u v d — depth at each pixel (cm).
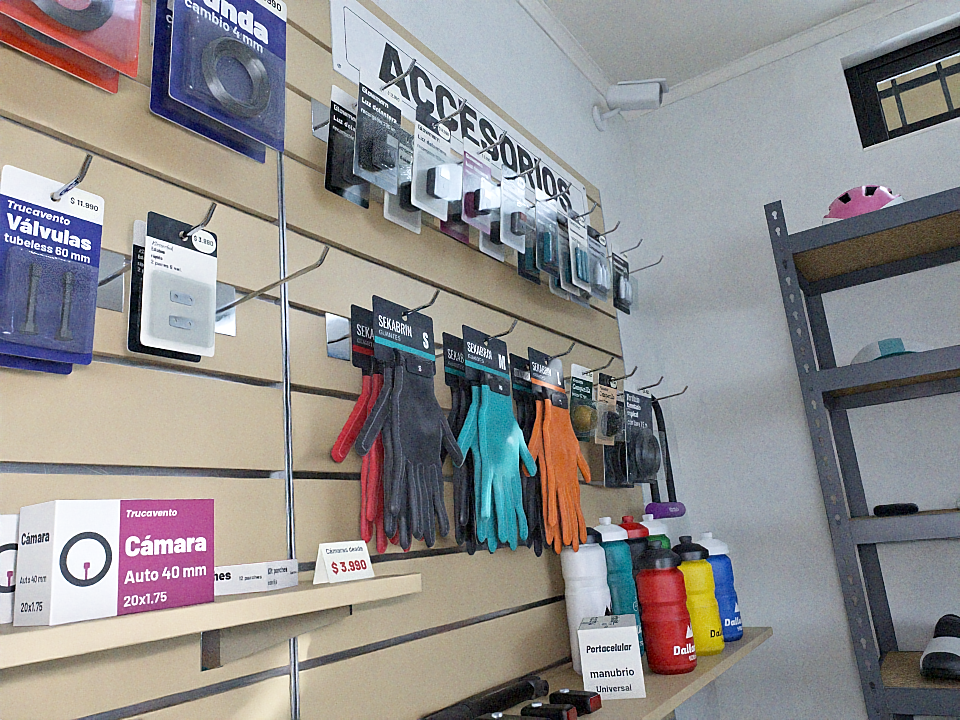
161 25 66.7
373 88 89.6
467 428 90.0
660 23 185.5
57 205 51.2
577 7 177.0
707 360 197.9
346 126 92.0
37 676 54.4
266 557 74.1
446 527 79.7
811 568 175.9
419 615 92.0
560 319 147.3
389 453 76.5
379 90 90.6
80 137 66.6
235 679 69.4
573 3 175.5
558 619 121.2
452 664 95.5
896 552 166.6
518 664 108.4
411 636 91.6
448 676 94.3
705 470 193.7
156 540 45.2
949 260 167.0
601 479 147.6
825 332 180.6
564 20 181.1
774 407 186.3
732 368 193.8
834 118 189.0
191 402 70.5
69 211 51.9
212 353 59.7
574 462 110.6
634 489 161.4
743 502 187.0
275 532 75.7
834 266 172.6
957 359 132.7
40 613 39.8
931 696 127.2
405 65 116.7
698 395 197.8
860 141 186.7
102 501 42.9
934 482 164.6
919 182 175.6
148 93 73.9
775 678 176.6
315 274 89.1
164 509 46.0
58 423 59.5
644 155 218.0
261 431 77.0
